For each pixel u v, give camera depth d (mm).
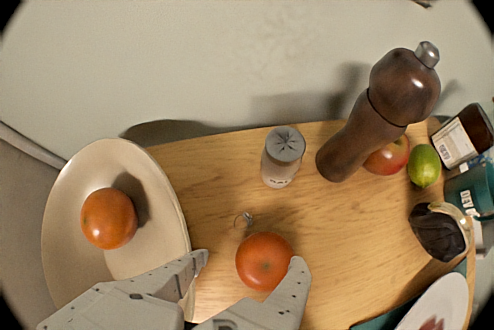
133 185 184
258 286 125
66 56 88
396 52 59
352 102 230
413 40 107
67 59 91
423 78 50
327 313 136
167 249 169
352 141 128
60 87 114
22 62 54
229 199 200
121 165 174
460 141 128
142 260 169
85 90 137
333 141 161
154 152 235
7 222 99
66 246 137
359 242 164
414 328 84
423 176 147
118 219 135
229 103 216
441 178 174
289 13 108
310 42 137
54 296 78
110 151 159
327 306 139
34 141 170
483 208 76
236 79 179
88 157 157
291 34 129
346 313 131
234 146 227
